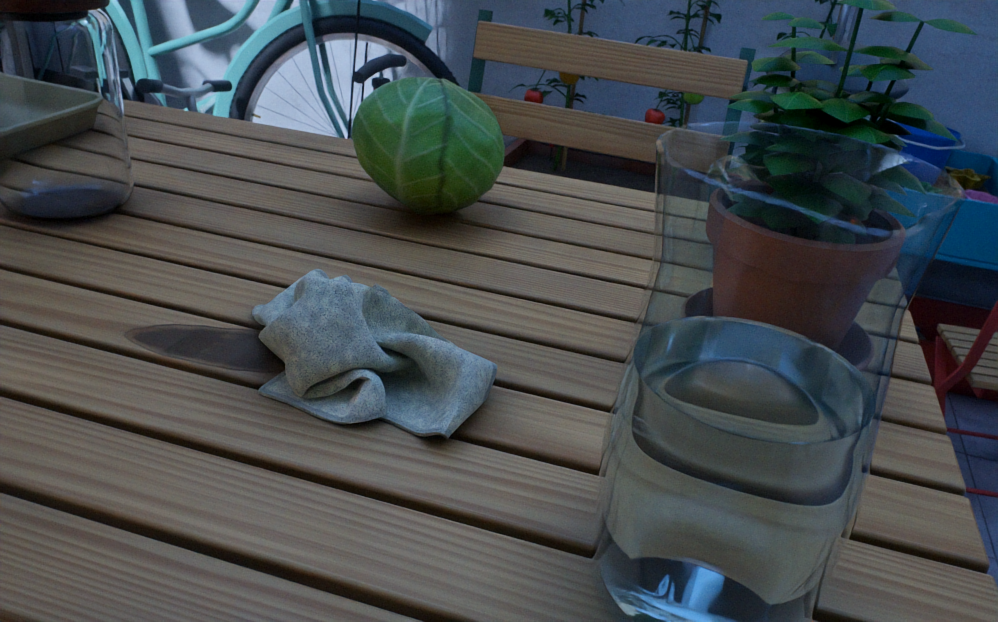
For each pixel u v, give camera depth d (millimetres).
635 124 1165
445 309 570
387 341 461
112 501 373
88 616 316
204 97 2718
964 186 1992
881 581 372
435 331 494
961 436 1811
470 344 530
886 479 441
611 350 540
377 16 2095
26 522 357
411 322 487
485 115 678
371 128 656
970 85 2026
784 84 455
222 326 522
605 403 483
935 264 2230
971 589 373
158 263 593
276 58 2118
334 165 826
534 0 2261
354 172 812
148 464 398
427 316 562
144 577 336
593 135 1186
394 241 668
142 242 622
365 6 2089
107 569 338
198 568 343
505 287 610
